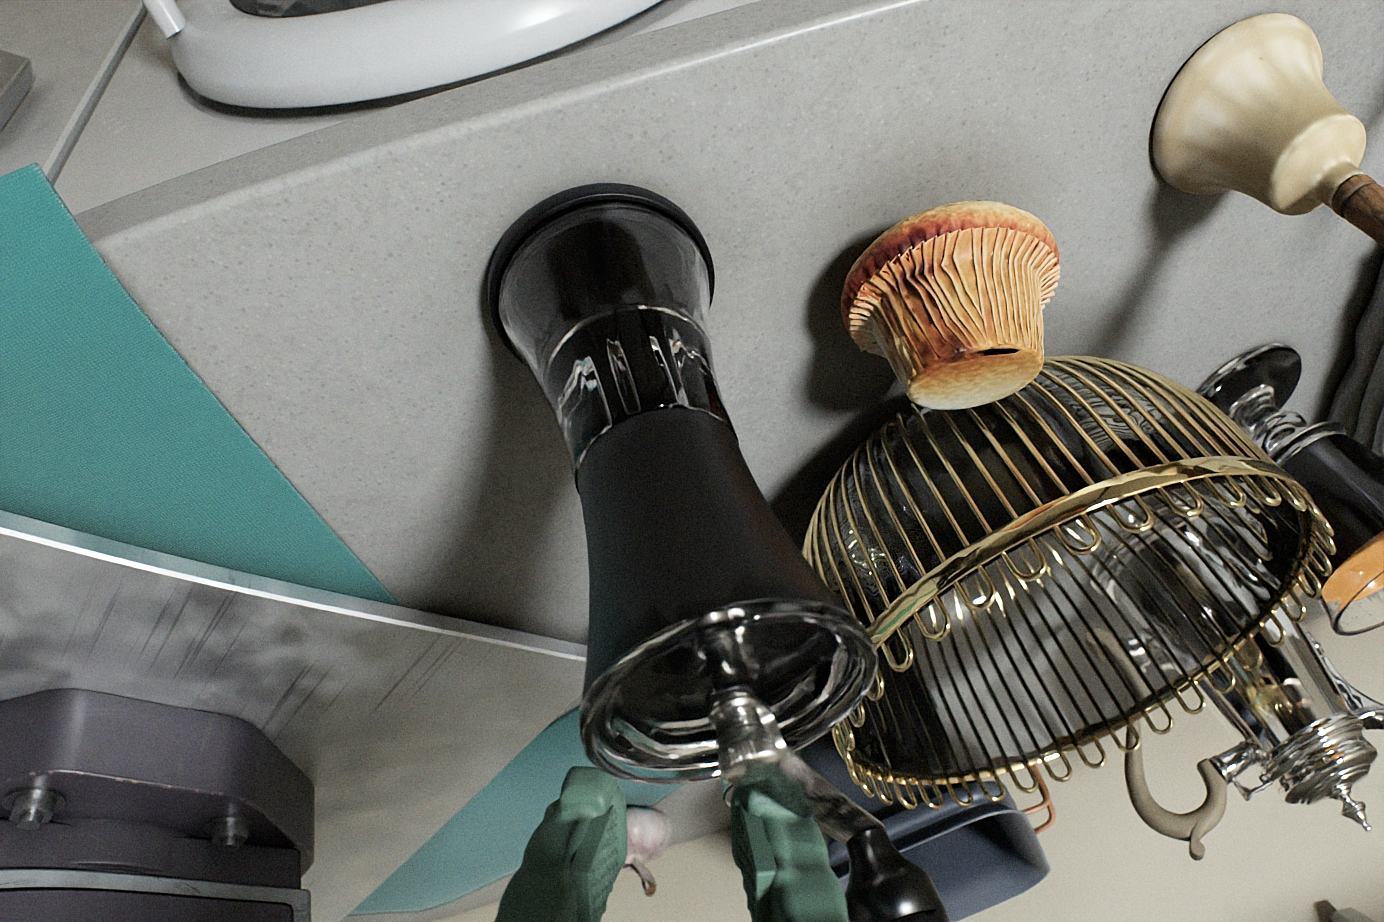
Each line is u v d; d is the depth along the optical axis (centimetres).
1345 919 63.4
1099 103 35.2
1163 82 35.2
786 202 34.8
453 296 34.1
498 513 43.1
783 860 23.3
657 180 32.8
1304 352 50.6
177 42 58.4
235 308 32.2
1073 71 33.9
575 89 30.0
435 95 31.5
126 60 69.7
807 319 39.3
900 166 35.0
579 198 31.2
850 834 27.1
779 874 22.7
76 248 28.7
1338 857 68.0
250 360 33.8
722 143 32.4
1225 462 33.4
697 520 22.6
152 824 43.6
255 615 41.4
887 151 34.4
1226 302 45.7
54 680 41.1
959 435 36.8
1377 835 68.6
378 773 54.0
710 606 20.0
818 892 22.1
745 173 33.5
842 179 34.8
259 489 38.2
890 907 24.8
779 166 33.7
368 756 52.4
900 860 26.2
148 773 41.4
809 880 22.6
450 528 43.0
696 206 34.0
